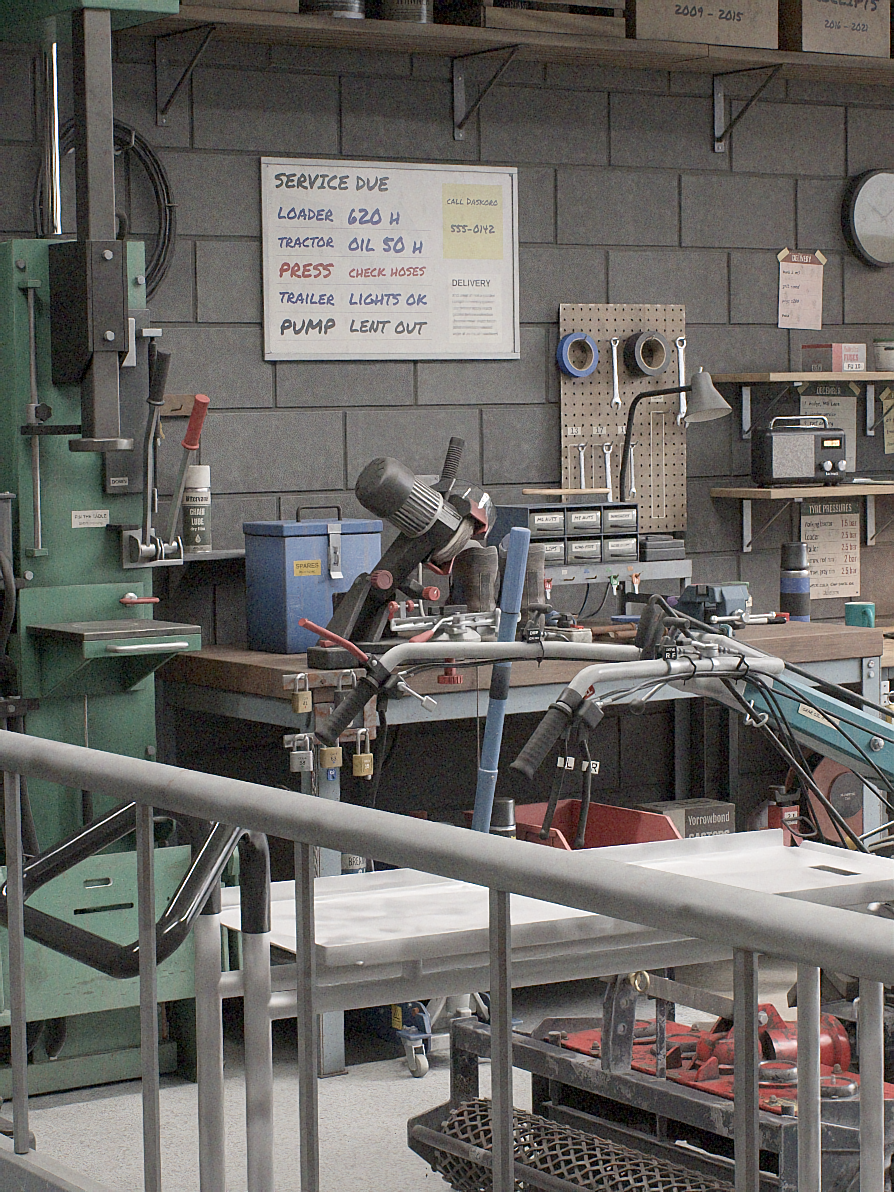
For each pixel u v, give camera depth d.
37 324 5.651
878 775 4.912
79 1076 5.782
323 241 6.643
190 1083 5.853
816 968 3.081
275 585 6.258
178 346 6.453
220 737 6.568
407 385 6.807
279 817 1.703
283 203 6.577
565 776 7.136
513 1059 4.844
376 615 6.029
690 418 6.702
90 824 2.741
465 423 6.908
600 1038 4.989
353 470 6.735
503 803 6.189
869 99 7.587
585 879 1.444
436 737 6.909
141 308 5.780
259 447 6.586
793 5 7.063
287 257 6.591
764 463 7.247
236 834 2.555
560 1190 4.579
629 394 7.155
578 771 7.158
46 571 5.691
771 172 7.410
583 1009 6.505
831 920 1.292
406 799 6.869
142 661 5.711
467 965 2.869
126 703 5.808
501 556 6.181
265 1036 2.630
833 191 7.533
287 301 6.597
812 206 7.494
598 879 1.435
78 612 5.717
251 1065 2.631
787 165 7.438
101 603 5.745
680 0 6.844
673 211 7.234
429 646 4.672
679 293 7.259
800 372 7.502
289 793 1.715
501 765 7.023
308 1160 1.717
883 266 7.597
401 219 6.762
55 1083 5.752
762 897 1.340
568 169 7.044
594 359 7.048
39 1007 5.572
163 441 6.443
